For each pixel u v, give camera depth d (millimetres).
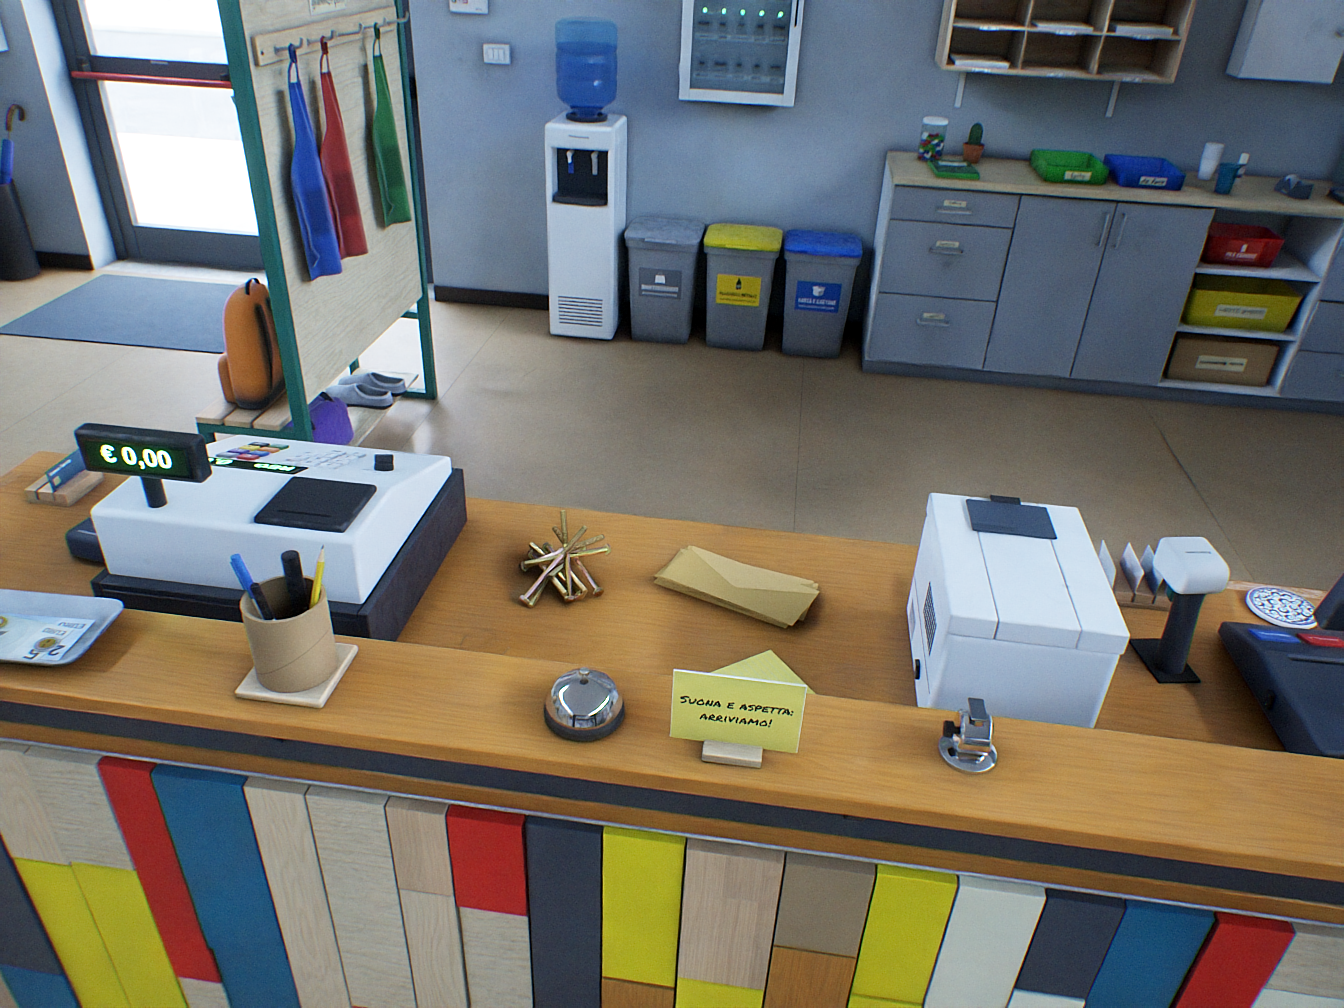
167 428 3800
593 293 4590
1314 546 3398
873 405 4228
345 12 2994
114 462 1224
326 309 3076
